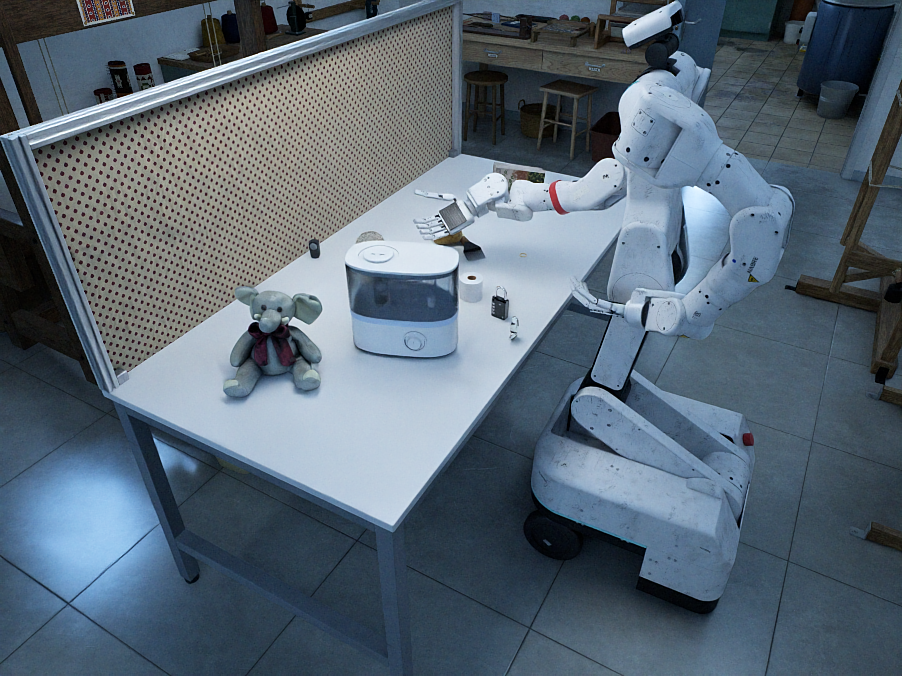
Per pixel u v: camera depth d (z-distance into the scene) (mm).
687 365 2878
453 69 2602
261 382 1615
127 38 3531
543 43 4355
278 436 1467
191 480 2361
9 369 2864
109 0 2327
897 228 3904
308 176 2037
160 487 1788
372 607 1966
